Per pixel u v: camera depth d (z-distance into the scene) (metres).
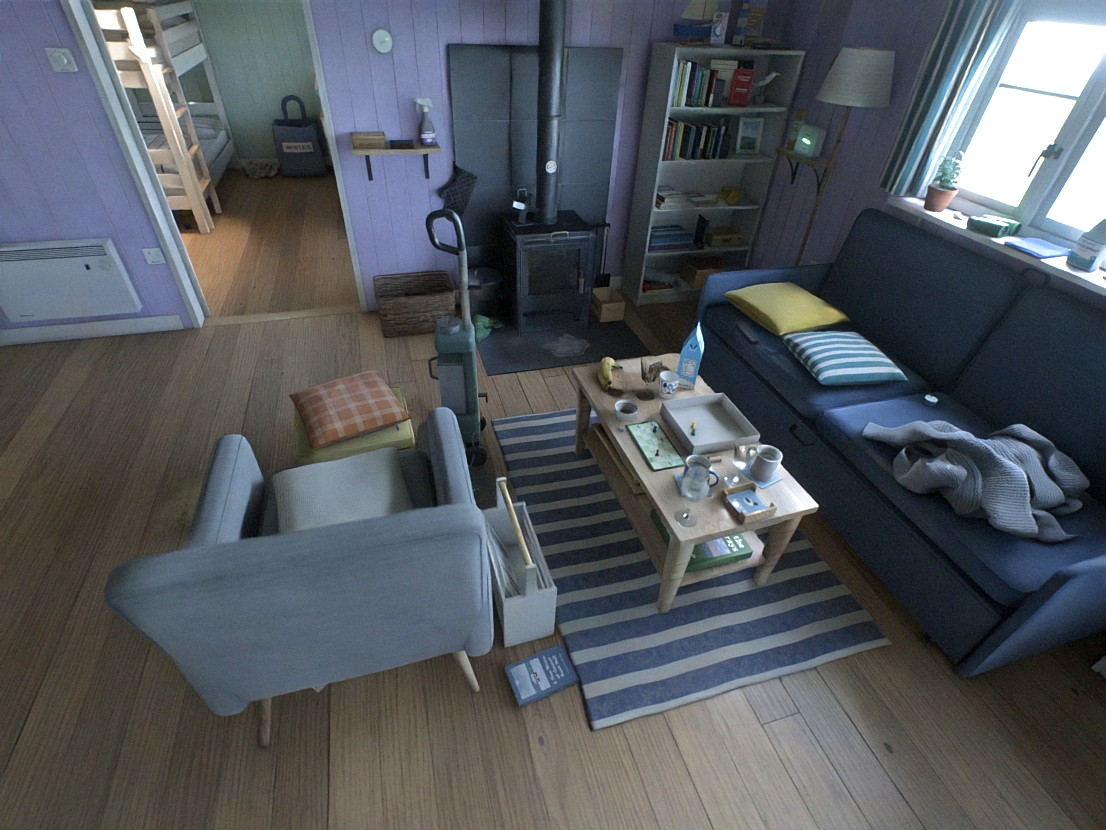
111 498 2.223
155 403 2.711
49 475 2.306
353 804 1.445
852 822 1.464
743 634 1.874
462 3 2.713
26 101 2.473
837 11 2.855
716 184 3.675
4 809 1.402
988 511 1.651
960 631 1.723
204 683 1.277
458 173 3.137
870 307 2.689
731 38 3.170
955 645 1.747
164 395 2.764
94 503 2.199
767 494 1.772
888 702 1.719
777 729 1.641
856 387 2.290
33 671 1.675
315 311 3.506
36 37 2.360
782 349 2.492
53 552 2.010
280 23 5.277
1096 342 1.870
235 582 1.019
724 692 1.720
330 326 3.372
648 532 2.012
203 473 2.355
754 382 2.549
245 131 5.714
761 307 2.606
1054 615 1.539
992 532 1.695
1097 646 1.905
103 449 2.442
